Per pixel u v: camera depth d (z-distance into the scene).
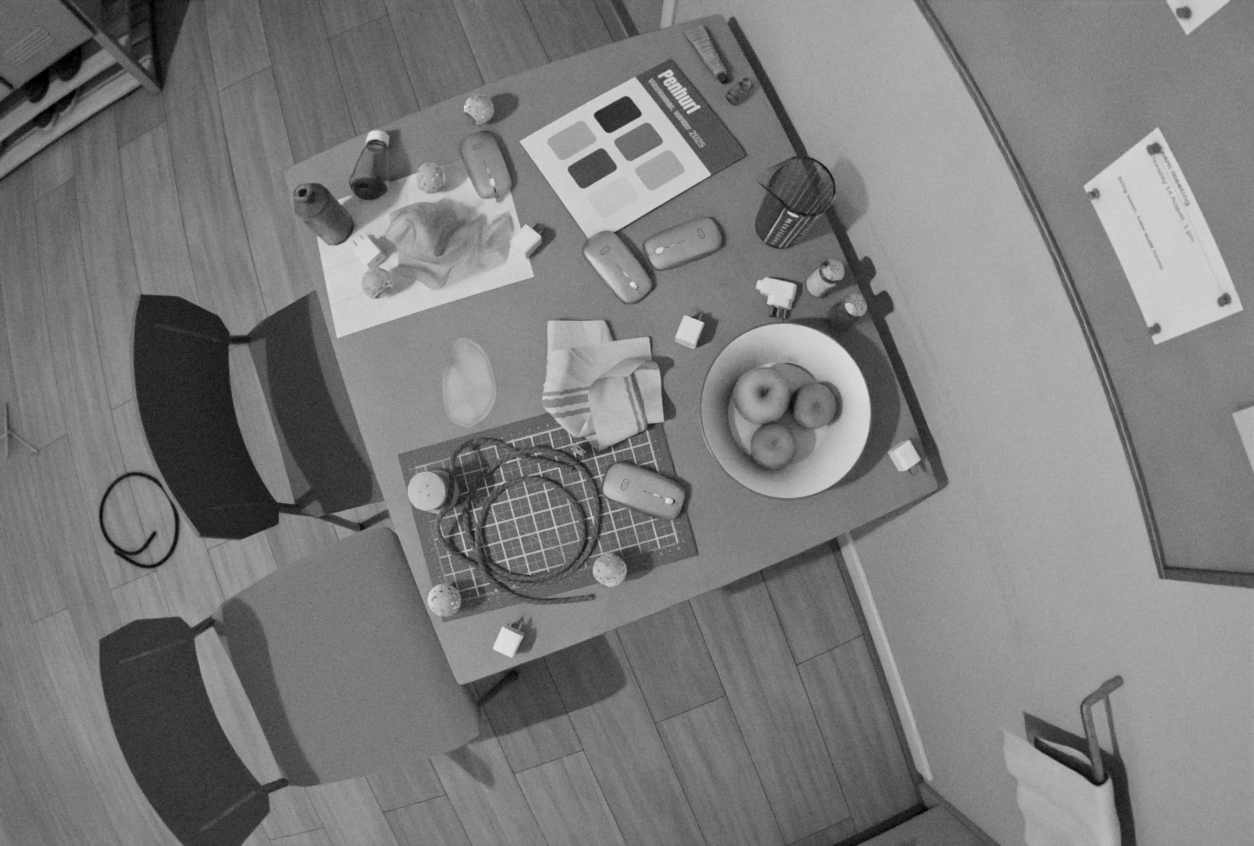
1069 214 0.602
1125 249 0.542
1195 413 0.520
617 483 1.044
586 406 1.064
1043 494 0.844
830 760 1.756
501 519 1.055
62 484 1.761
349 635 1.317
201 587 1.751
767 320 1.094
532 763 1.739
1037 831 0.949
